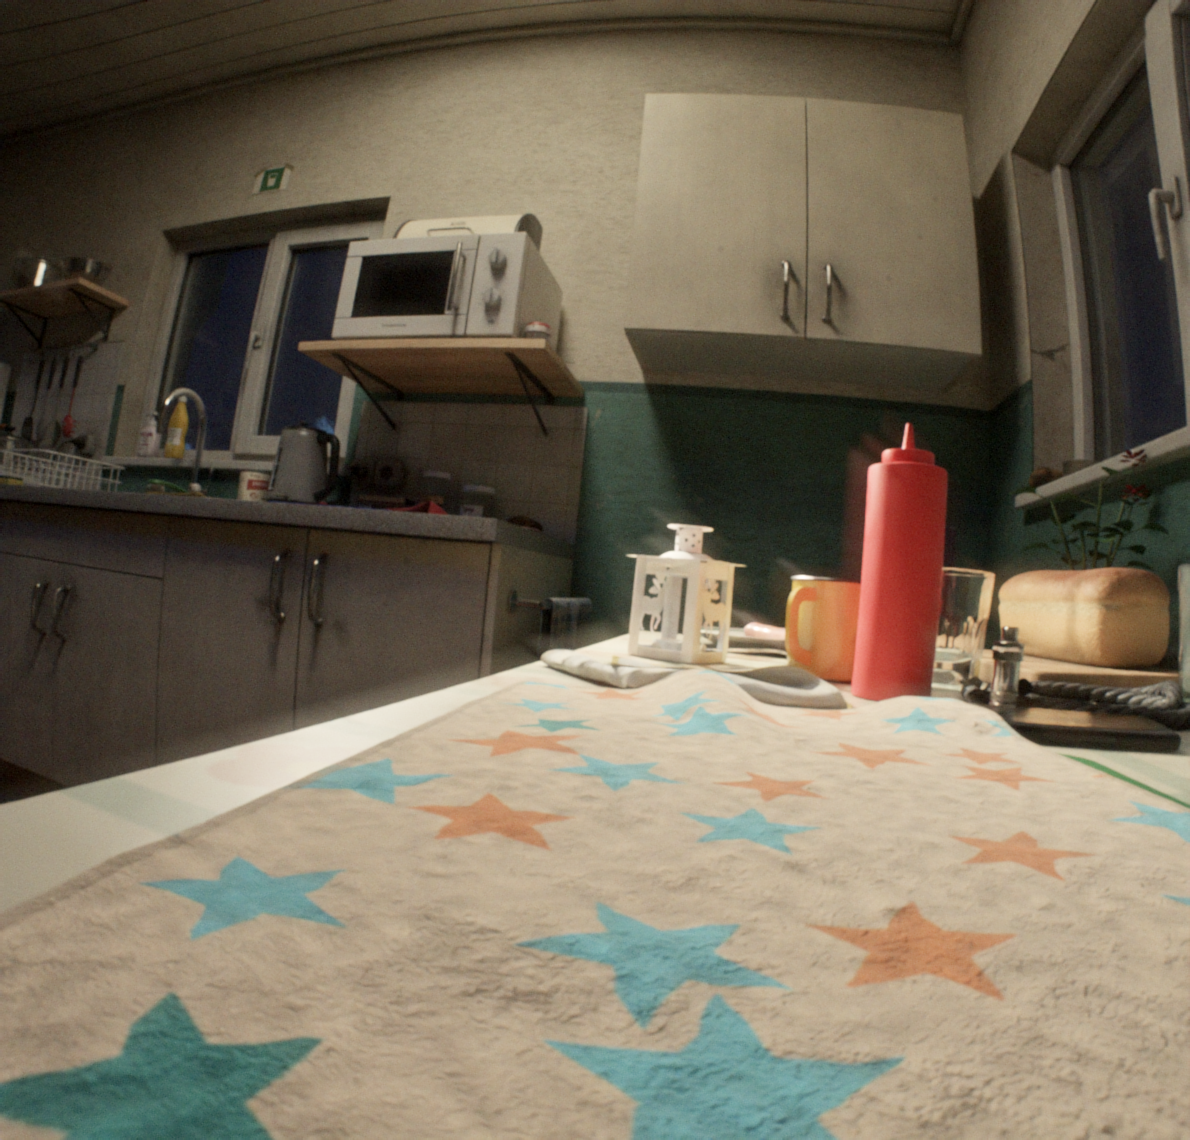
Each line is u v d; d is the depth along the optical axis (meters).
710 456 1.859
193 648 1.437
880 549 0.465
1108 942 0.094
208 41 2.025
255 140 2.223
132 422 2.299
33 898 0.082
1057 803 0.185
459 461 1.965
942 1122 0.057
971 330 1.461
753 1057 0.071
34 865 0.096
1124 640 0.565
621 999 0.083
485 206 2.027
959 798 0.195
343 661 1.368
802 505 1.809
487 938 0.096
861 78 1.856
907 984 0.088
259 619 1.409
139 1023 0.060
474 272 1.602
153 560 1.473
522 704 0.327
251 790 0.164
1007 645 0.399
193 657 1.435
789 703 0.394
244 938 0.085
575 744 0.242
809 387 1.826
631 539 1.880
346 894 0.105
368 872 0.116
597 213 1.963
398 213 2.078
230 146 2.245
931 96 1.815
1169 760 0.263
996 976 0.087
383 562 1.367
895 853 0.146
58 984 0.065
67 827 0.114
